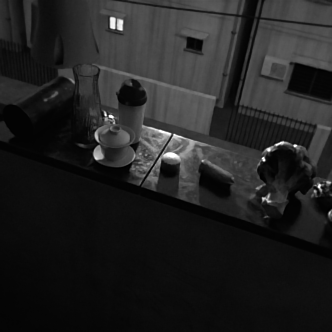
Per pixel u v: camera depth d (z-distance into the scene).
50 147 1.119
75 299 1.467
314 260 1.003
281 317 1.155
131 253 1.223
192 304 1.258
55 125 1.198
